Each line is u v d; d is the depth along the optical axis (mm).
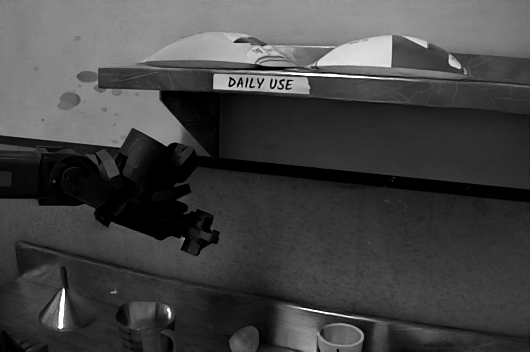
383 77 573
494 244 770
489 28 720
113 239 1031
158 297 990
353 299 870
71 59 994
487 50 727
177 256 981
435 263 809
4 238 1159
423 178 795
